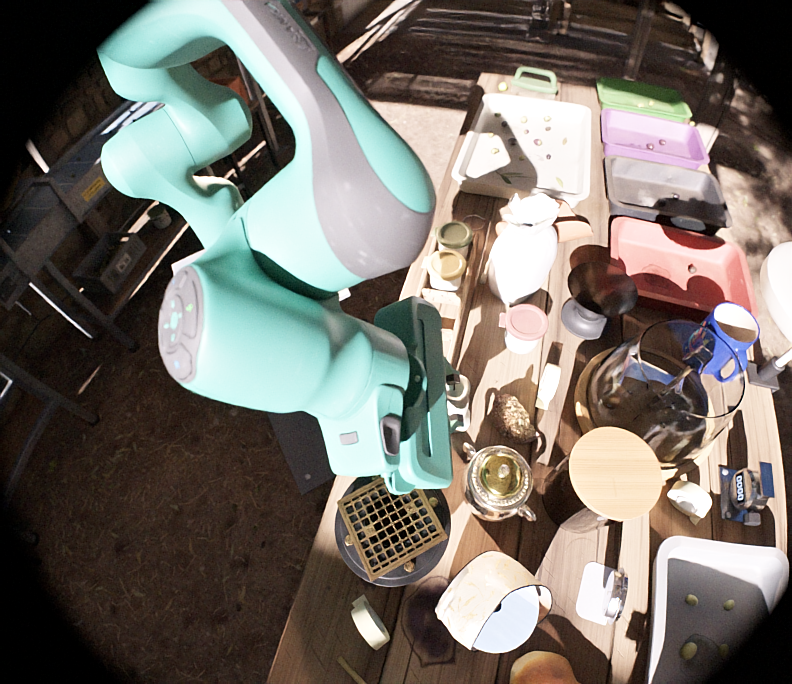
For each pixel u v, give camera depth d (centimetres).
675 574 46.5
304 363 24.4
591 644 43.7
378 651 44.9
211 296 20.6
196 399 162.5
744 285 65.7
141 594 122.2
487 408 61.2
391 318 39.4
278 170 248.9
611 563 48.5
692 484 48.2
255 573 126.0
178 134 53.2
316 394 26.4
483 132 102.7
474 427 59.7
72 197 130.1
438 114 275.7
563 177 90.5
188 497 140.4
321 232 22.8
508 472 43.2
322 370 25.6
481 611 39.1
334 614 47.4
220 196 64.8
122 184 52.8
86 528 134.7
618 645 43.3
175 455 149.6
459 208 86.7
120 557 129.1
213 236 68.8
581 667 42.4
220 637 115.4
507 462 45.8
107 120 160.5
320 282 26.6
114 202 201.3
